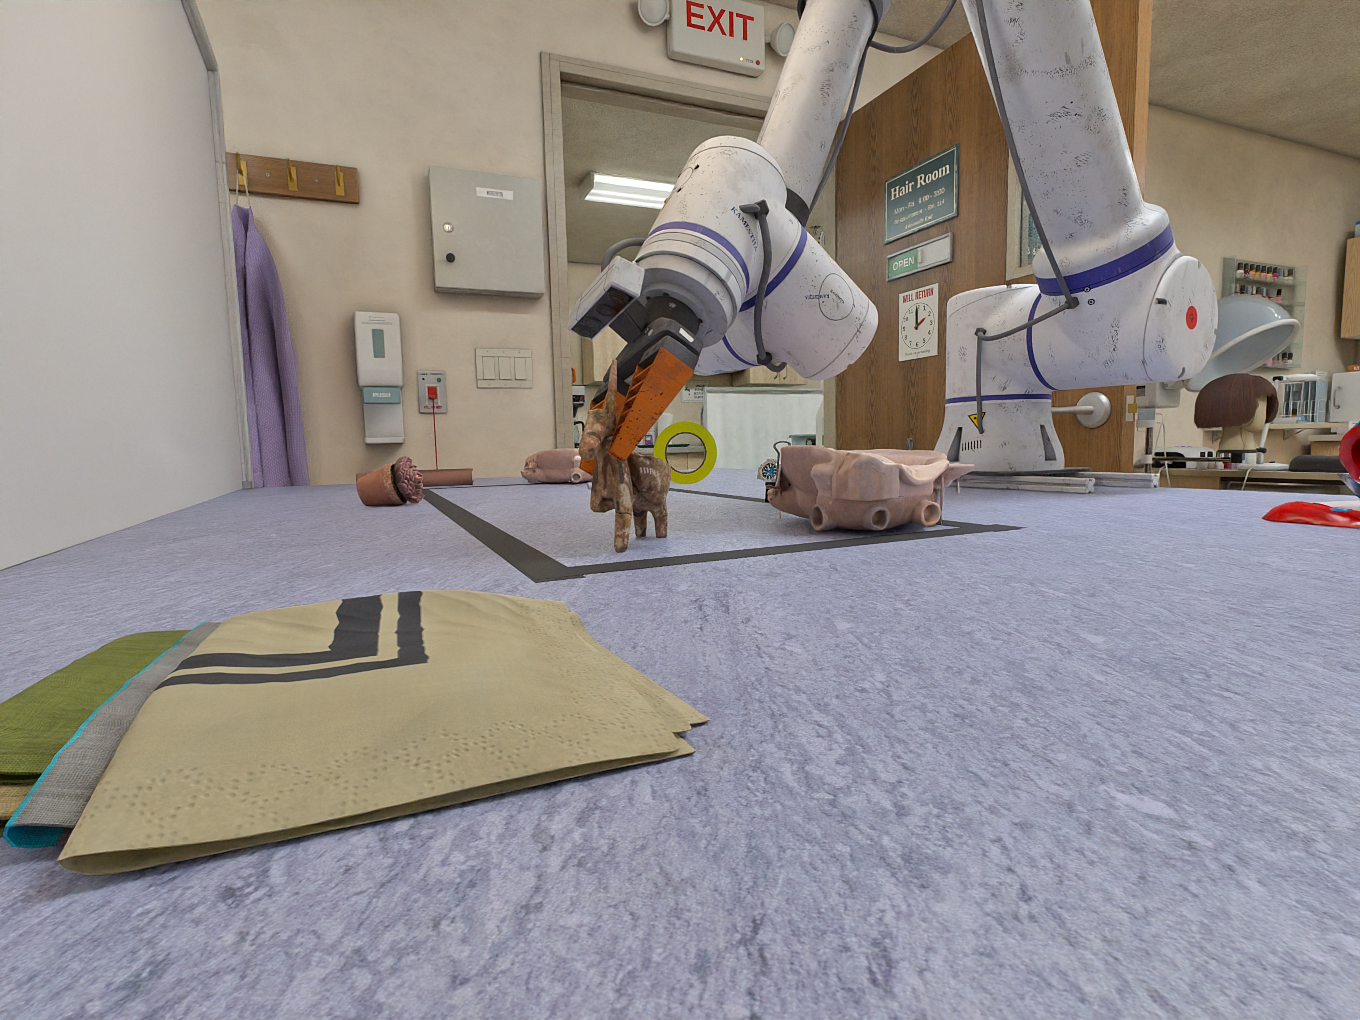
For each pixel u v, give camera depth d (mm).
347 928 114
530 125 1989
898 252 2126
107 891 125
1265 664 231
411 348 1912
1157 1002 95
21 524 526
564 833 140
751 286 607
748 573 414
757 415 5304
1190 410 3291
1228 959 103
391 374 1810
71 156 680
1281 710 193
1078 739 178
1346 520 546
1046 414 1057
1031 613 305
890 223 2157
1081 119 791
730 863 129
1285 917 111
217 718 164
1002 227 1795
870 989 99
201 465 1169
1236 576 372
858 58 809
